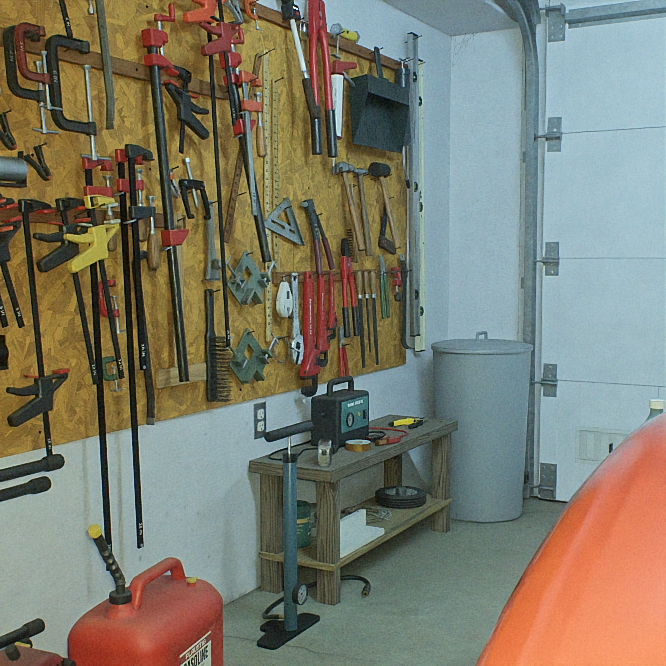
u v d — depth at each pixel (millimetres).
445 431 3589
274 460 2974
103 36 2291
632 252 3884
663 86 3781
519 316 4205
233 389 2887
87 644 2027
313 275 3238
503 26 4082
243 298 2863
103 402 2322
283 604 2918
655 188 3823
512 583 3103
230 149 2824
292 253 3150
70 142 2263
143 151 2377
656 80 3793
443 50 4200
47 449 2169
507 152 4177
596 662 646
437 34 4136
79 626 2052
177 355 2498
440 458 3659
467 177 4277
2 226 2034
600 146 3918
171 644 2038
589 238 3966
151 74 2436
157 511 2616
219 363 2819
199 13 2550
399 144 3702
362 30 3537
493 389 3735
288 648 2590
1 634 2154
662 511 822
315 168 3258
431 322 4205
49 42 2142
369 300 3649
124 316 2451
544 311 4084
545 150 4031
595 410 4010
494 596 2984
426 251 4127
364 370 3636
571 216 3997
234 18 2763
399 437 3258
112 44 2373
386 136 3611
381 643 2623
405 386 3994
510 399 3761
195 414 2747
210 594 2247
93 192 2275
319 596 2928
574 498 945
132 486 2522
